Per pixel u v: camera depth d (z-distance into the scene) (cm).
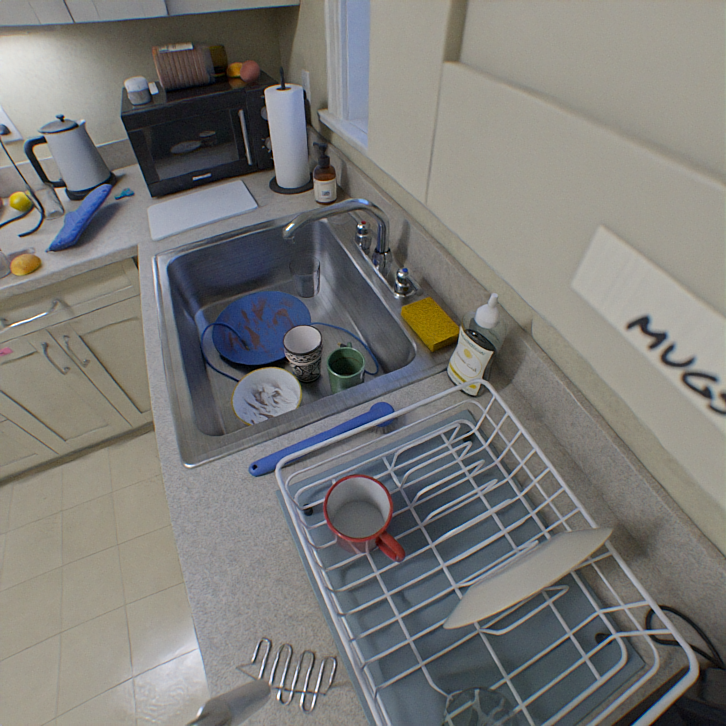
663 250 9.1
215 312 104.7
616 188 9.6
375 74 18.5
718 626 41.9
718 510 39.7
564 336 13.6
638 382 11.1
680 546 43.6
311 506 52.1
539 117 11.0
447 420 63.2
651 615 44.2
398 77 16.8
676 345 9.4
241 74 100.3
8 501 138.6
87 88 108.4
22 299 92.6
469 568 48.8
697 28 7.4
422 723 37.9
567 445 59.4
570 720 37.9
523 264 14.3
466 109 13.8
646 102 8.7
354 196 105.8
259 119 107.1
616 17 8.6
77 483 145.0
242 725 37.8
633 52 8.5
